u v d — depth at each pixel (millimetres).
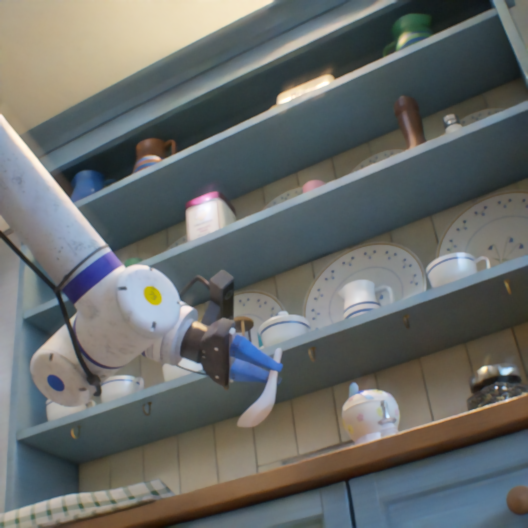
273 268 1743
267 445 1585
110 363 1073
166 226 2000
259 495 1028
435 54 1598
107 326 1025
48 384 1114
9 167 1024
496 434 928
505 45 1592
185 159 1796
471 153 1478
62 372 1087
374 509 961
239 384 1521
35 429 1640
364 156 1794
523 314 1401
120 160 2115
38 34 2228
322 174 1832
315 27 1759
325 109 1705
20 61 2304
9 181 1022
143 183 1851
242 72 1813
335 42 1844
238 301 1775
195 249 1653
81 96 2451
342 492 992
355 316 1378
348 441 1505
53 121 2031
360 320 1369
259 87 1943
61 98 2448
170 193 1892
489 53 1608
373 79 1643
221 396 1559
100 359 1066
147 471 1702
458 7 1786
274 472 1026
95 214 1929
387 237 1665
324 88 1664
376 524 951
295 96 1730
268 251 1686
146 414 1526
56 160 2024
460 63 1625
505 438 920
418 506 941
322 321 1620
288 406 1602
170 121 2011
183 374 1553
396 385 1504
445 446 943
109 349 1047
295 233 1641
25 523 1273
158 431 1680
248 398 1580
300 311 1692
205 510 1062
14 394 1713
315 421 1556
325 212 1590
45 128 2042
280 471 1022
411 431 958
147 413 1595
